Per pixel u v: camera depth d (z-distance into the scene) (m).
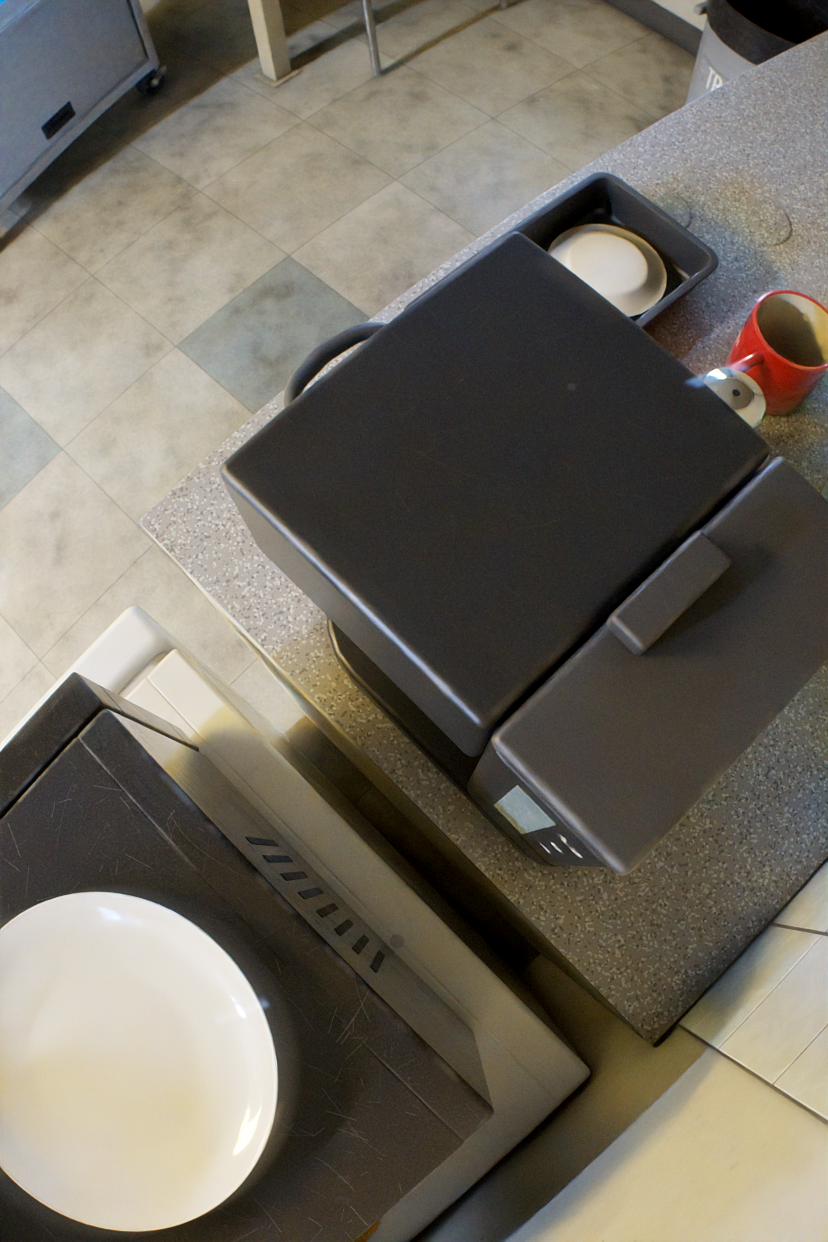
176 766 0.587
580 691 0.400
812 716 0.741
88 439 1.682
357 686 0.722
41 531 1.675
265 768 0.802
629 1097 0.692
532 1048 0.791
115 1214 0.504
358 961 0.569
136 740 0.535
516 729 0.399
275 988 0.526
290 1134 0.522
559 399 0.405
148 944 0.517
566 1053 0.791
